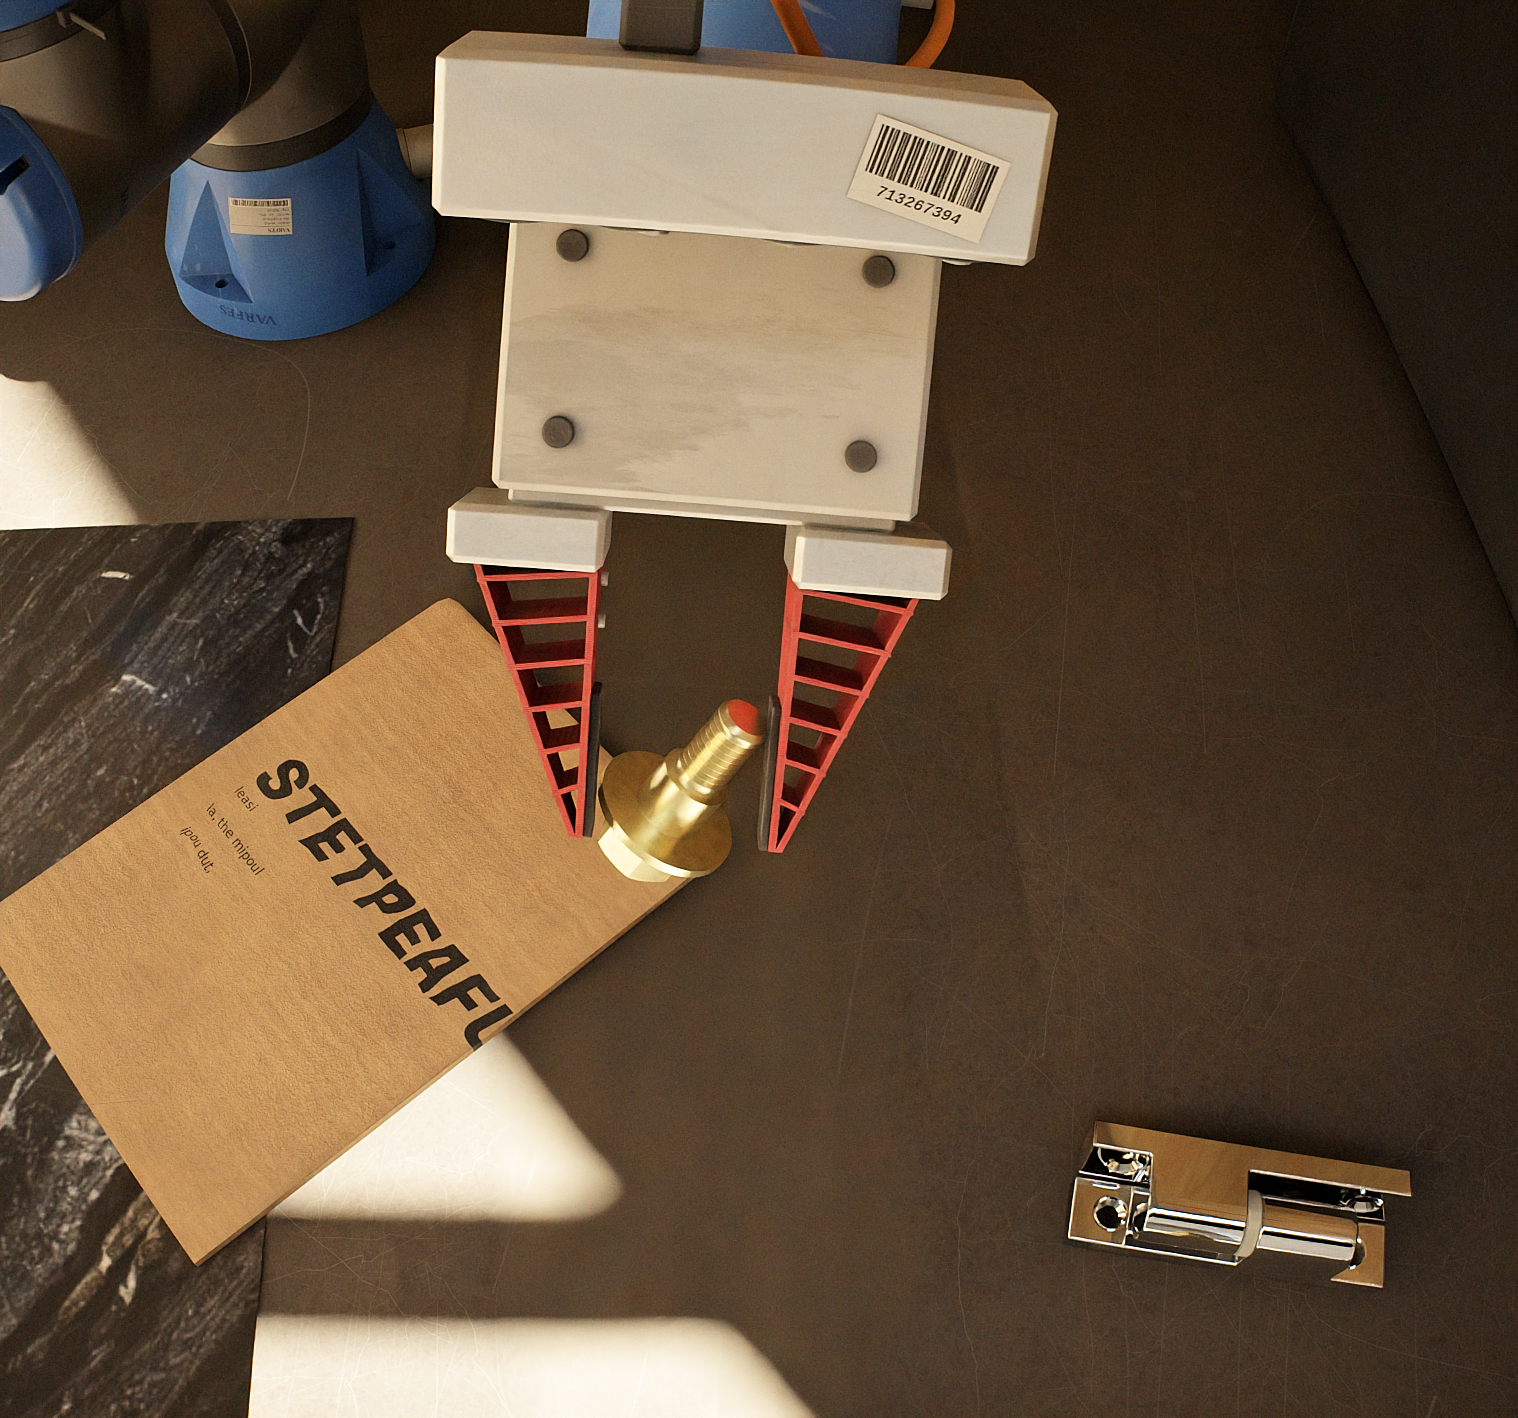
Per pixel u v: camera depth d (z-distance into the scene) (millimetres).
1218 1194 392
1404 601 563
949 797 506
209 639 536
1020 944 473
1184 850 494
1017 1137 434
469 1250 409
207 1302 394
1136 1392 387
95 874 471
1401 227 620
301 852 480
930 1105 440
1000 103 201
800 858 490
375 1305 398
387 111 744
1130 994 463
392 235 645
